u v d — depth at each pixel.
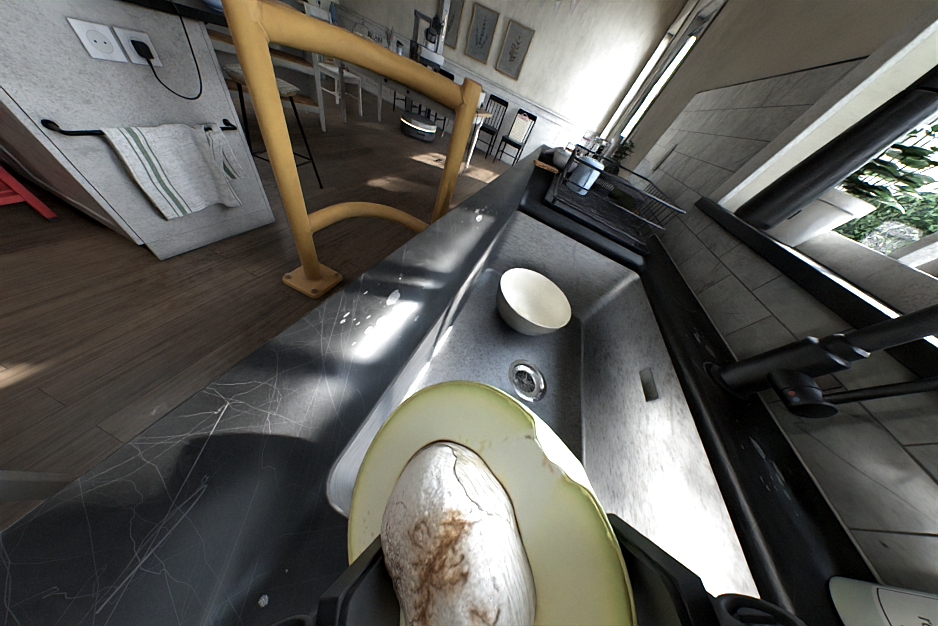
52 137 0.724
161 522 0.110
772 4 0.938
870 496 0.238
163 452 0.125
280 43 0.651
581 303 0.738
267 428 0.145
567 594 0.062
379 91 3.410
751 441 0.283
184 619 0.097
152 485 0.116
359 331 0.209
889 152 0.386
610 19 3.143
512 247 0.709
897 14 0.466
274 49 2.226
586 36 3.314
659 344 0.437
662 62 2.262
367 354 0.197
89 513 0.105
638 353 0.472
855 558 0.222
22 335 0.782
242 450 0.135
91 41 0.700
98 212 0.960
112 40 0.728
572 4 3.179
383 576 0.068
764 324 0.398
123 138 0.794
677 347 0.396
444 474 0.073
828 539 0.226
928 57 0.411
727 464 0.262
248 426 0.142
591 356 0.615
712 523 0.251
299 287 1.214
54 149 0.738
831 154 0.179
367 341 0.205
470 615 0.054
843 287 0.318
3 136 0.828
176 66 0.866
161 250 1.086
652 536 0.292
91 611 0.092
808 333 0.342
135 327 0.898
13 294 0.844
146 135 0.835
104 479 0.113
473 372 0.508
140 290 0.989
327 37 0.733
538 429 0.080
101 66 0.738
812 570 0.200
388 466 0.099
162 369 0.842
